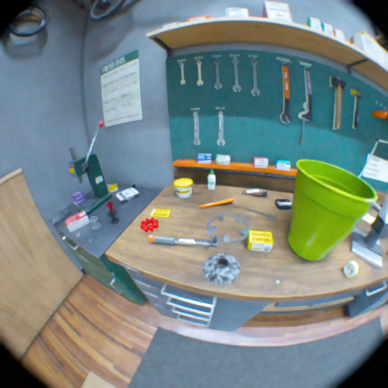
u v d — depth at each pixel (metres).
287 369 0.281
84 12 0.404
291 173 0.668
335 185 0.371
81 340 0.478
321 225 0.268
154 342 0.629
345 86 0.340
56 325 0.488
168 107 0.802
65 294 0.797
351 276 0.209
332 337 0.324
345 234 0.229
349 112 0.433
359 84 0.303
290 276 0.317
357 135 0.462
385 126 0.295
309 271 0.310
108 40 0.634
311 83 0.473
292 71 0.486
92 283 1.030
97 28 0.566
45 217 0.758
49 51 0.399
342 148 0.551
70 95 0.805
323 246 0.283
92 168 0.849
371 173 0.489
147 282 0.482
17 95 0.339
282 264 0.363
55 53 0.462
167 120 0.868
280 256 0.393
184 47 0.604
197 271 0.386
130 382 0.285
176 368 0.446
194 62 0.627
